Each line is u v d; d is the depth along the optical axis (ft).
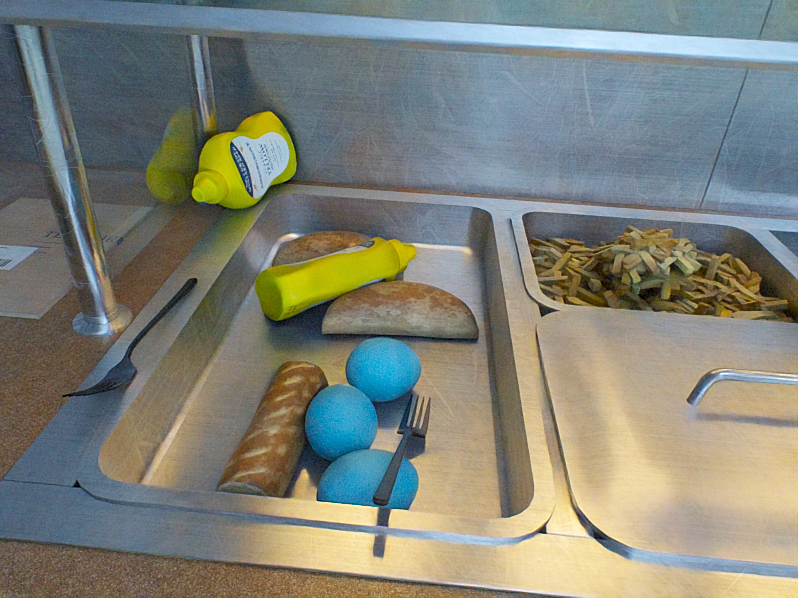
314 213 2.667
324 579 1.093
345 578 1.098
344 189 2.731
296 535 1.159
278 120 2.622
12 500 1.199
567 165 2.681
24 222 2.276
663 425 1.408
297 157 2.768
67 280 1.926
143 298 1.883
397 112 2.618
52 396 1.480
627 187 2.712
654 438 1.369
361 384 1.671
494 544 1.161
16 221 2.281
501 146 2.660
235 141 2.360
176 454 1.575
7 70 2.664
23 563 1.094
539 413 1.471
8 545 1.124
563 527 1.202
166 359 1.618
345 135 2.693
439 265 2.547
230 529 1.164
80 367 1.580
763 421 1.436
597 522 1.193
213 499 1.208
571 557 1.144
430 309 2.045
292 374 1.685
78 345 1.661
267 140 2.524
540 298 1.947
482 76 2.508
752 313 2.137
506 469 1.556
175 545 1.129
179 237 2.261
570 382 1.559
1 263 2.001
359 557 1.124
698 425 1.413
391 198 2.629
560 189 2.744
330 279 2.010
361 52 2.497
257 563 1.105
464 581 1.092
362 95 2.592
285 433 1.500
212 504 1.197
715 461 1.316
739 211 2.729
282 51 2.522
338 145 2.721
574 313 1.864
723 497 1.232
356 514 1.192
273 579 1.089
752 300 2.213
